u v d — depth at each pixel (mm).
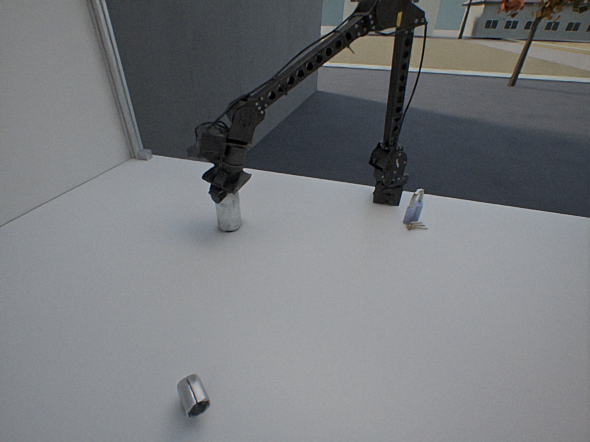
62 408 457
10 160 837
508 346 565
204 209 942
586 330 600
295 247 796
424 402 478
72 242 790
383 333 582
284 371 514
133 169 1173
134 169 1173
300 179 1136
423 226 893
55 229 835
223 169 737
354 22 668
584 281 716
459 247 813
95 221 872
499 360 541
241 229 857
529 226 908
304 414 459
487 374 519
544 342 574
